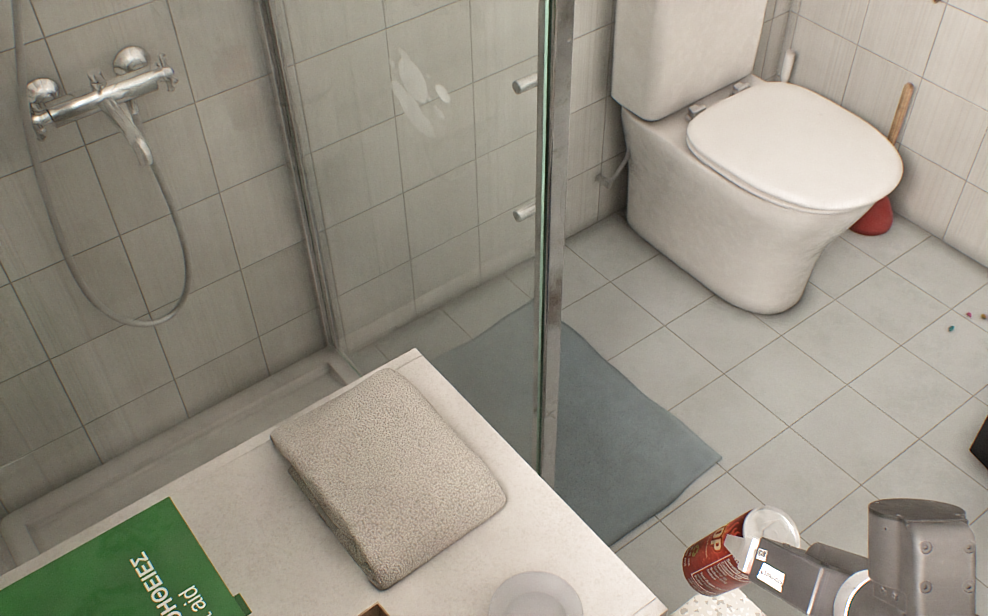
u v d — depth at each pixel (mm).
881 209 2653
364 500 990
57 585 898
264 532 1031
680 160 2300
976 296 2520
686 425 2252
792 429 2240
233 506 1054
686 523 2075
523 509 1045
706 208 2351
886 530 630
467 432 1117
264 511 1049
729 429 2242
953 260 2613
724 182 2210
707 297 2534
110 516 1048
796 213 2135
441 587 984
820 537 2046
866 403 2287
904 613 629
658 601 970
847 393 2309
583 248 2671
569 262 2634
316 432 1059
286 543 1022
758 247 2307
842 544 2034
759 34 2391
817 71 2748
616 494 2122
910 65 2502
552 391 1487
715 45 2305
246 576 996
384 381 1113
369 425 1063
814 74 2761
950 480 2137
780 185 2116
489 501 1015
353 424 1064
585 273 2604
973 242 2589
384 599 976
